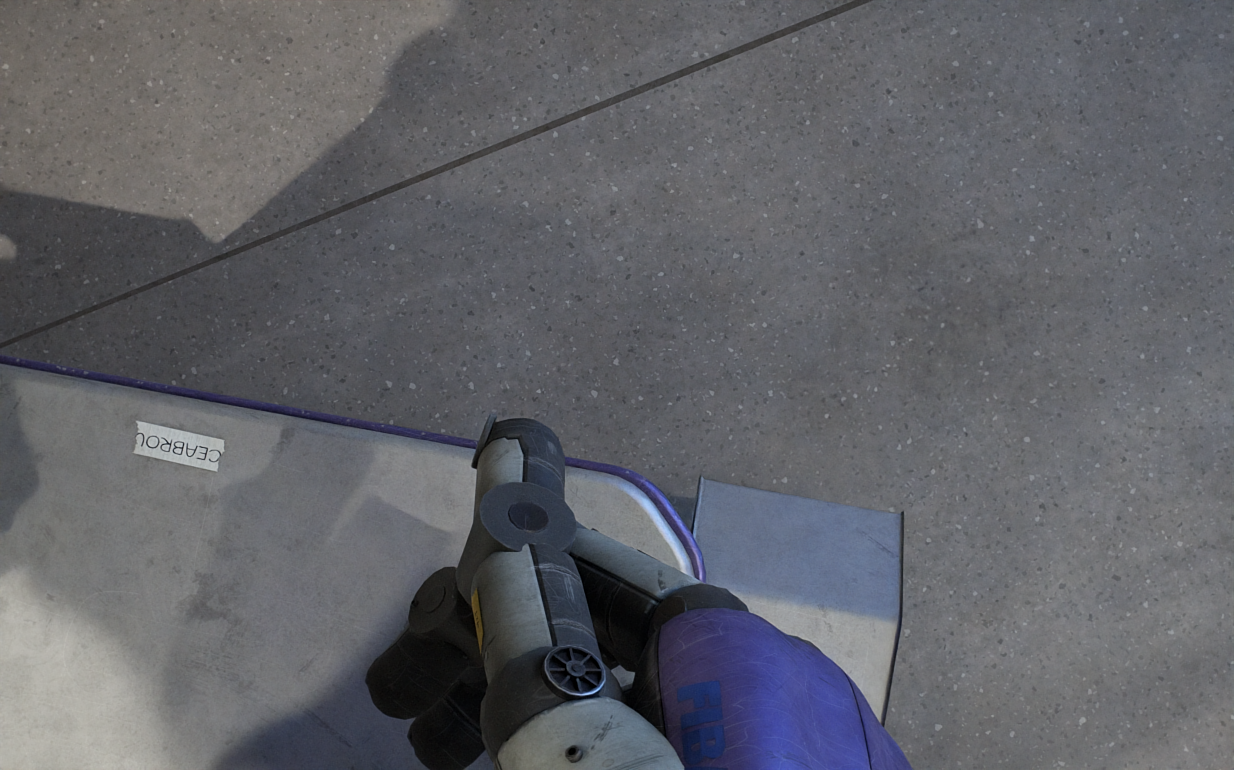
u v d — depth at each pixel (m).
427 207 0.965
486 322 0.959
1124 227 0.966
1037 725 0.942
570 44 0.974
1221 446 0.956
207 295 0.960
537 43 0.974
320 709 0.663
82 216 0.963
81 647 0.665
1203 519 0.952
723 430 0.955
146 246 0.962
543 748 0.449
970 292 0.962
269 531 0.669
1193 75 0.974
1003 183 0.968
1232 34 0.976
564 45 0.974
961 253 0.964
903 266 0.963
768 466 0.953
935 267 0.964
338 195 0.965
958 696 0.943
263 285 0.960
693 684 0.456
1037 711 0.942
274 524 0.669
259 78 0.971
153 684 0.663
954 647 0.945
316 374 0.956
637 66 0.973
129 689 0.663
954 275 0.963
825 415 0.956
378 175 0.966
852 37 0.975
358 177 0.966
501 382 0.956
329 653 0.665
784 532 0.805
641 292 0.961
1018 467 0.954
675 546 0.670
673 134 0.969
